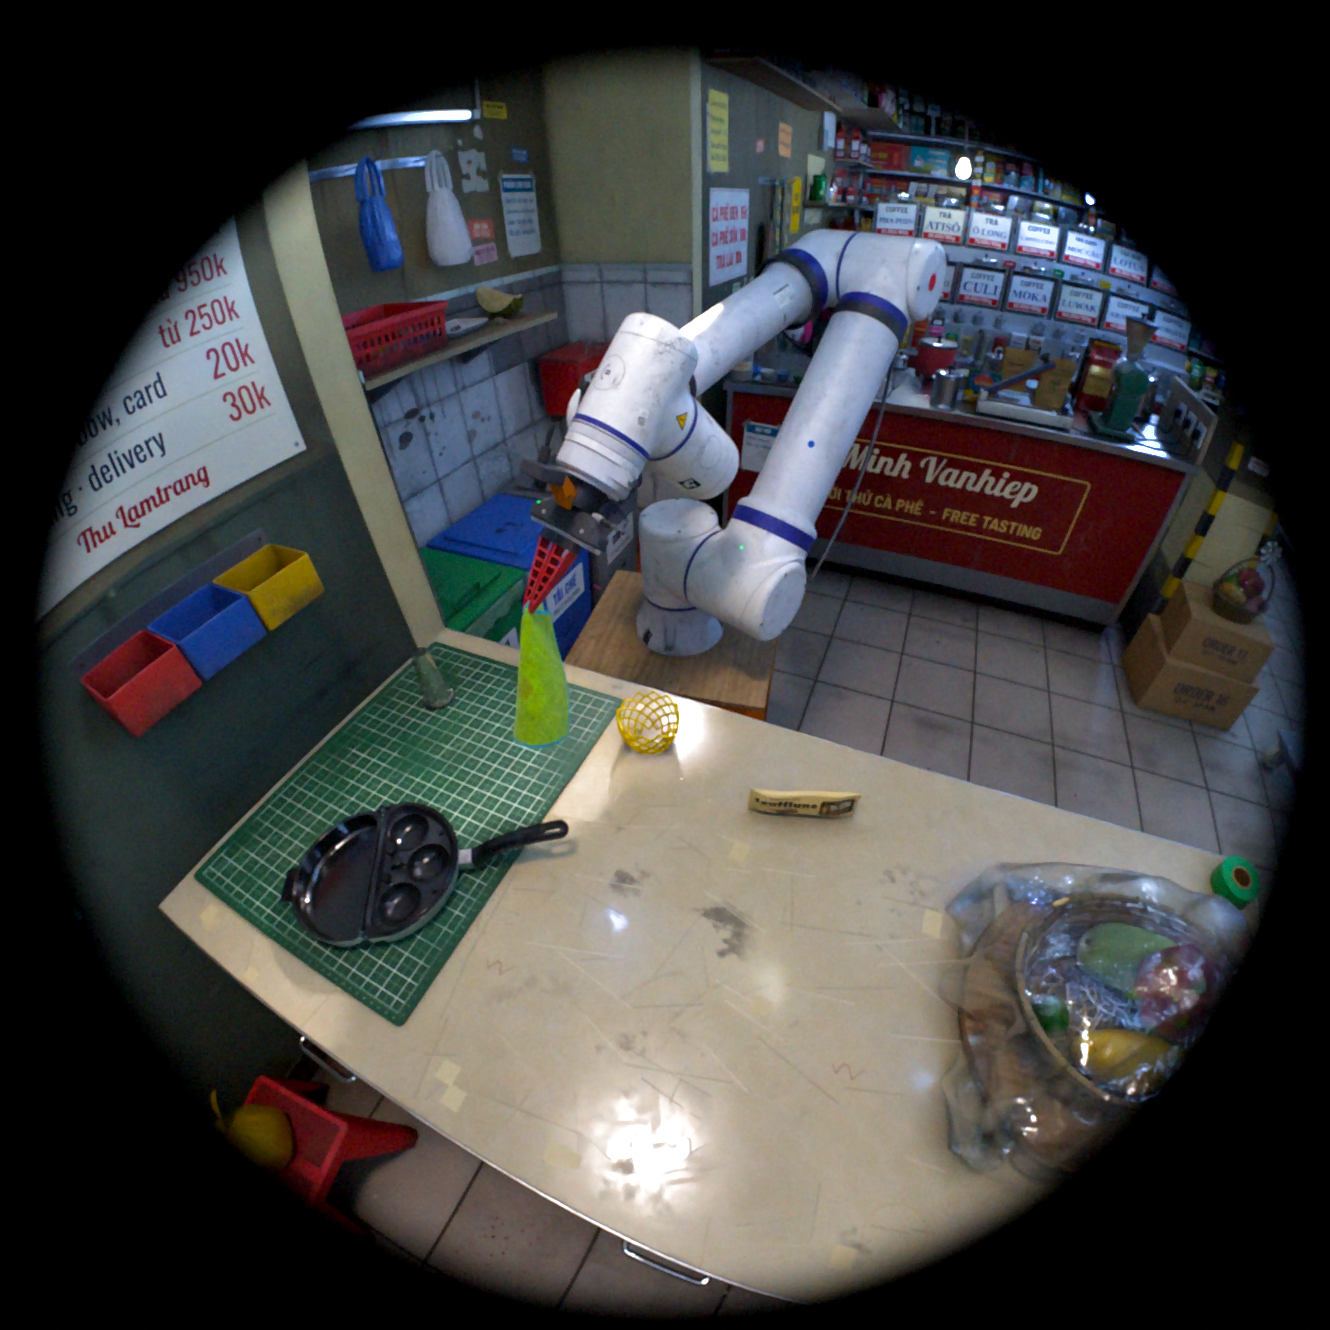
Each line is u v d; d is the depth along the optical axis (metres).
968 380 2.079
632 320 0.590
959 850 0.777
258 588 0.769
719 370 0.856
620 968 0.677
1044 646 2.333
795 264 0.879
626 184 1.854
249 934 0.700
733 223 2.179
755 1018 0.630
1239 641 1.732
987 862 0.761
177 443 0.679
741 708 1.101
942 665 2.258
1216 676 1.833
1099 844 0.768
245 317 0.704
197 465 0.716
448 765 0.911
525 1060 0.600
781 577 0.945
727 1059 0.599
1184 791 1.754
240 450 0.770
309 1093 1.184
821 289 0.911
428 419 1.802
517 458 2.288
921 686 2.173
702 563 1.010
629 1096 0.573
